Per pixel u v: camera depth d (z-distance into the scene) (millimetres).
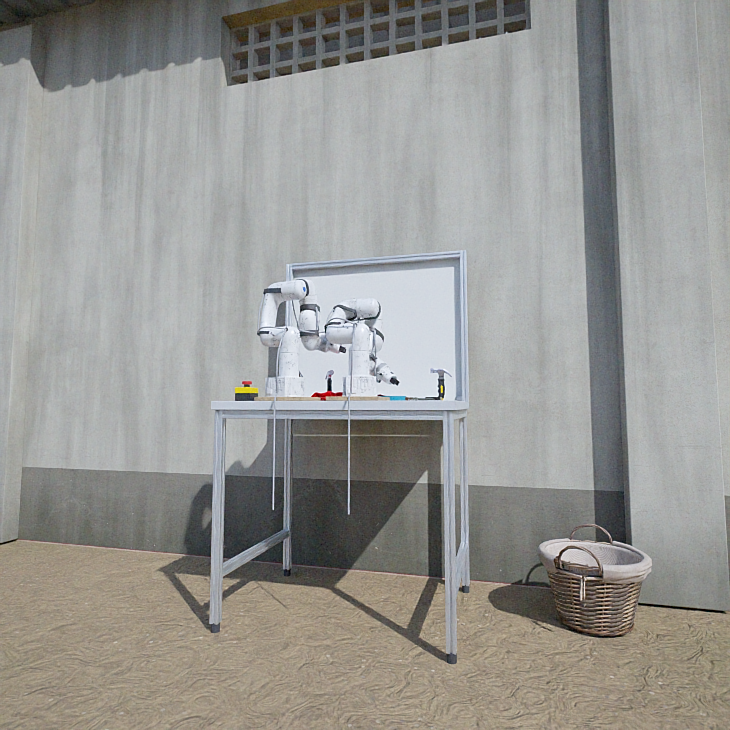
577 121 2520
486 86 2659
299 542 2731
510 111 2614
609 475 2352
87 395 3185
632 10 2383
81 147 3362
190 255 3064
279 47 3169
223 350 2951
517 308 2524
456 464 2542
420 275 2551
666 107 2309
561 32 2577
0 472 3175
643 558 1928
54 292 3323
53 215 3379
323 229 2843
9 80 3430
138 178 3216
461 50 2711
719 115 2351
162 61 3240
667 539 2168
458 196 2651
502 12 2771
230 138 3056
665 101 2312
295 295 2068
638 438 2229
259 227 2953
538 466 2438
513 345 2515
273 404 1920
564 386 2436
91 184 3314
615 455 2352
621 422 2341
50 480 3208
